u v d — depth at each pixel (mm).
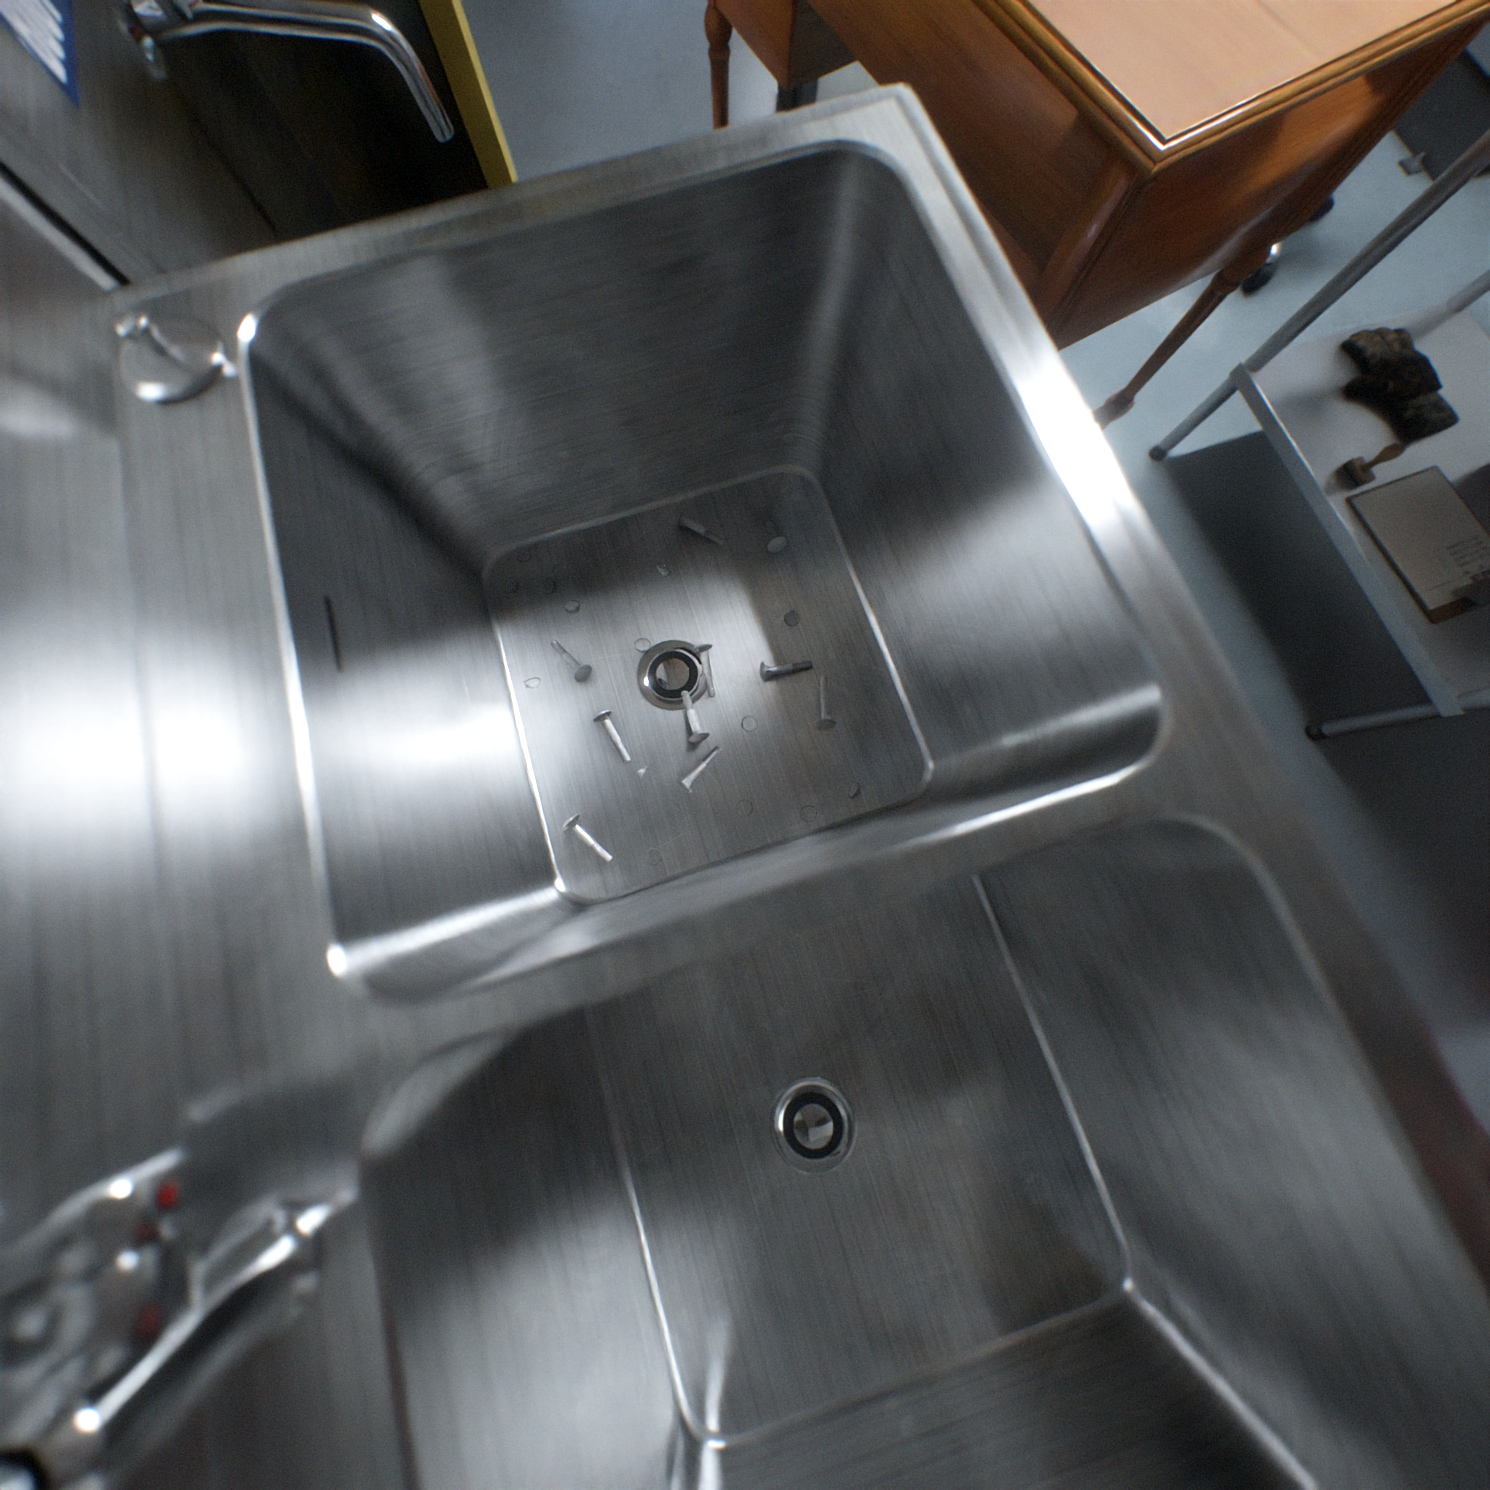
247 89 564
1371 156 1513
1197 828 256
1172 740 257
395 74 1241
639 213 346
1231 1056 291
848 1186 466
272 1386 212
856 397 471
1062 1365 413
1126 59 550
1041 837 249
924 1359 440
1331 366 1081
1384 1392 262
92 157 330
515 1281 294
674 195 343
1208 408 1175
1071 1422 378
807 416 545
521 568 597
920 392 382
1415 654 967
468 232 332
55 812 222
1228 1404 356
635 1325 408
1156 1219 402
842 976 502
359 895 272
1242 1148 302
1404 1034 228
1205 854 267
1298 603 1242
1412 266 1432
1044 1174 465
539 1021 406
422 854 334
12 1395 166
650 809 538
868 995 498
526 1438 267
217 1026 240
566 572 594
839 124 344
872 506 502
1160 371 1381
